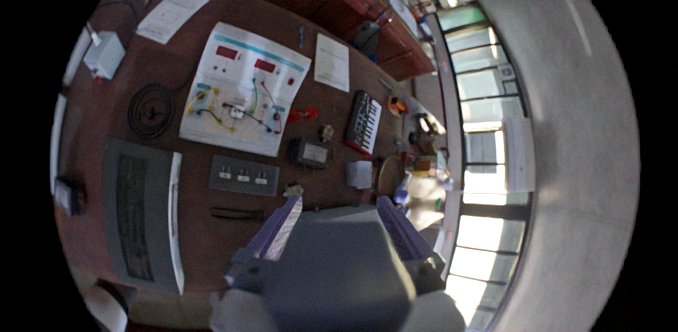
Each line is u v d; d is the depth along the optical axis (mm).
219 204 423
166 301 520
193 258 334
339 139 765
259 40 355
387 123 1039
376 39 1331
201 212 379
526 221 1486
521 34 995
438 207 1761
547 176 1113
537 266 894
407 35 1600
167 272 210
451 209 2574
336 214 609
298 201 155
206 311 778
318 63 676
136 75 179
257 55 372
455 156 2631
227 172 432
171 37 239
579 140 448
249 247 77
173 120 314
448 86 2754
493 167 2274
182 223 329
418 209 1386
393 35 1635
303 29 612
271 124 497
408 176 976
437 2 5521
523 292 949
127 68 139
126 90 161
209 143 387
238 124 428
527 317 554
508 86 2437
